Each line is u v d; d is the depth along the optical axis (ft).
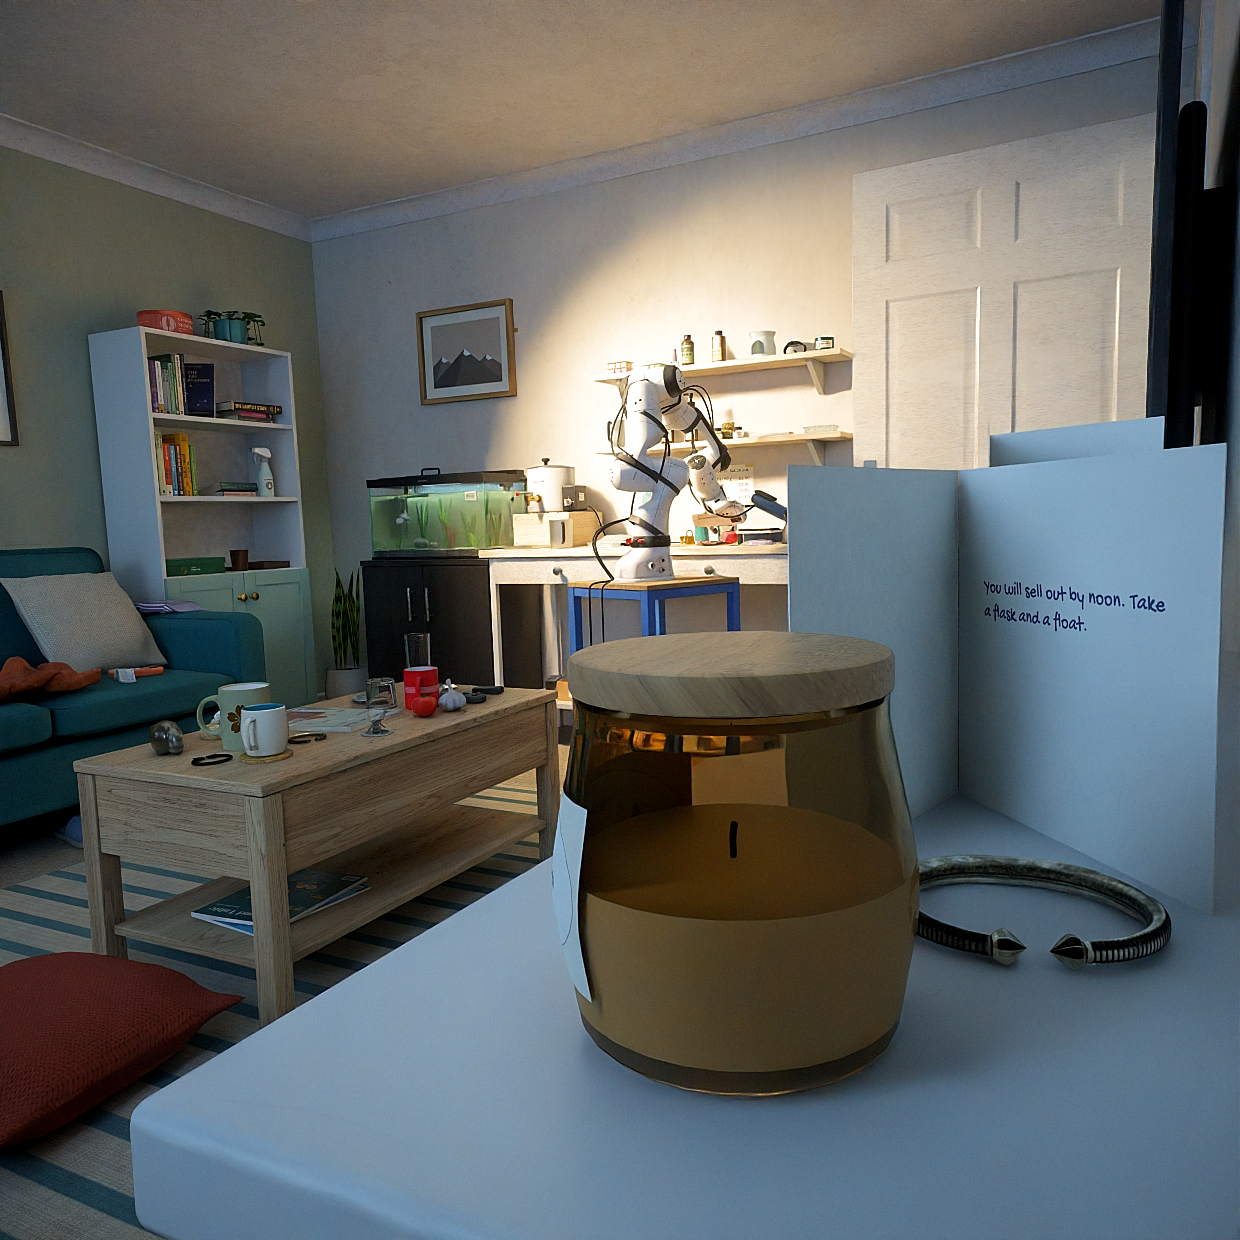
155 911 6.713
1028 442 2.272
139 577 12.282
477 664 13.250
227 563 14.033
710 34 9.736
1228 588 3.288
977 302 10.607
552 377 13.690
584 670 0.727
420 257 14.502
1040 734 1.242
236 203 14.054
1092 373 10.169
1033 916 1.000
